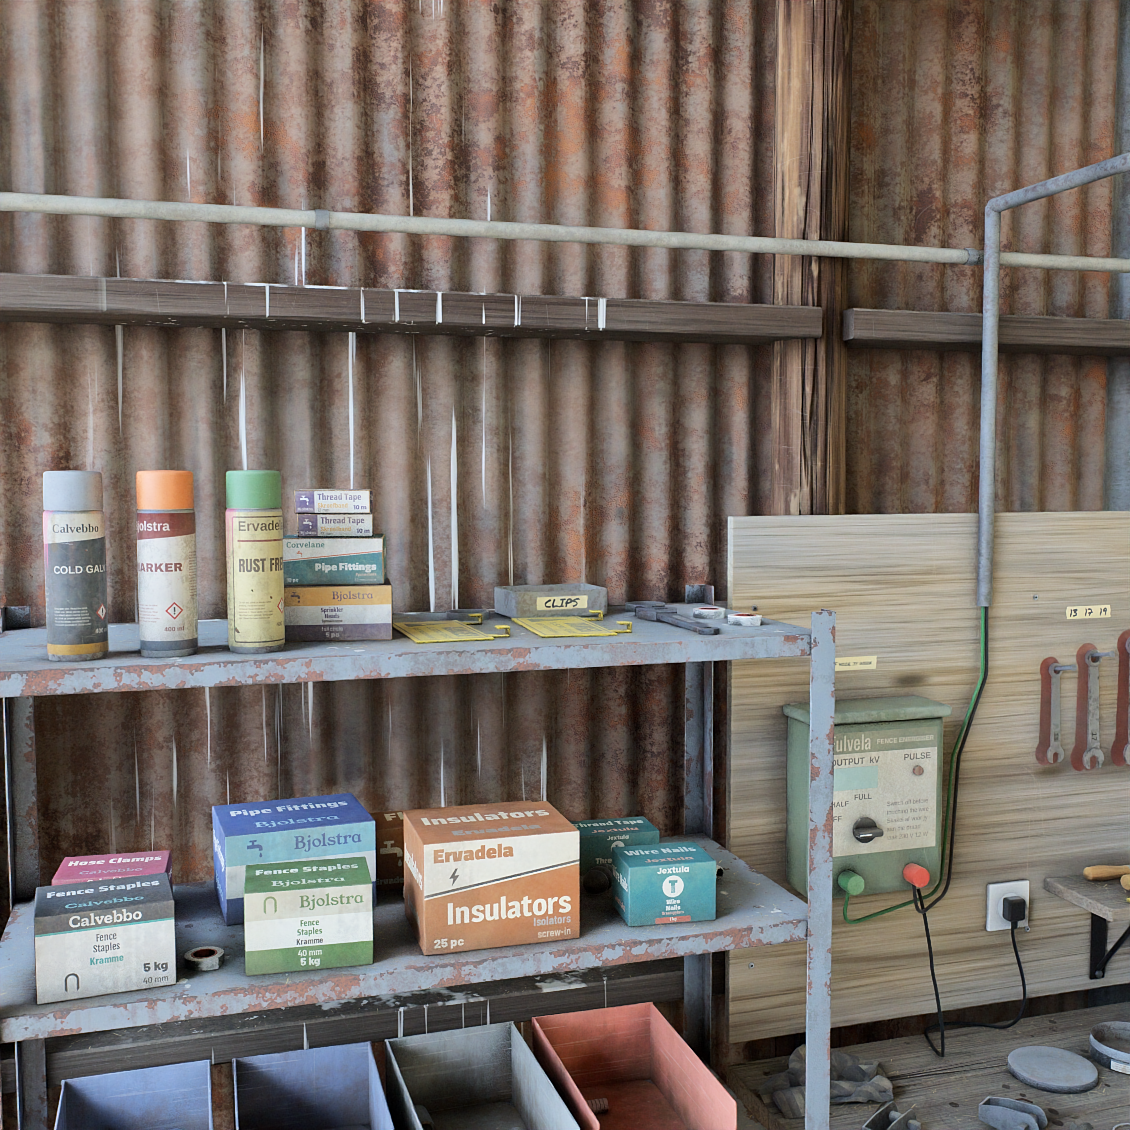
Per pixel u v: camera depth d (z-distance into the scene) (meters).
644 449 2.131
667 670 2.151
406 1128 1.675
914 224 2.257
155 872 1.605
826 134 2.029
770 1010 2.061
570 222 2.057
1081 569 2.188
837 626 2.050
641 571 2.142
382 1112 1.669
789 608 2.021
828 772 1.608
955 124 2.266
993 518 2.105
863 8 2.179
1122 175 2.382
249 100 1.886
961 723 2.135
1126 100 2.371
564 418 2.082
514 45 2.018
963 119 2.262
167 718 1.908
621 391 2.095
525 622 1.705
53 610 1.377
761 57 2.145
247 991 1.407
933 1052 2.096
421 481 2.014
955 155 2.270
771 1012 2.062
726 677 2.202
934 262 2.257
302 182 1.917
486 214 2.010
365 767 2.001
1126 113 2.373
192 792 1.941
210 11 1.866
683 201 2.123
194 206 1.720
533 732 2.088
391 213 1.966
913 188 2.251
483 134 2.002
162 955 1.412
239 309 1.754
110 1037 1.800
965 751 2.141
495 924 1.523
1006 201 2.023
